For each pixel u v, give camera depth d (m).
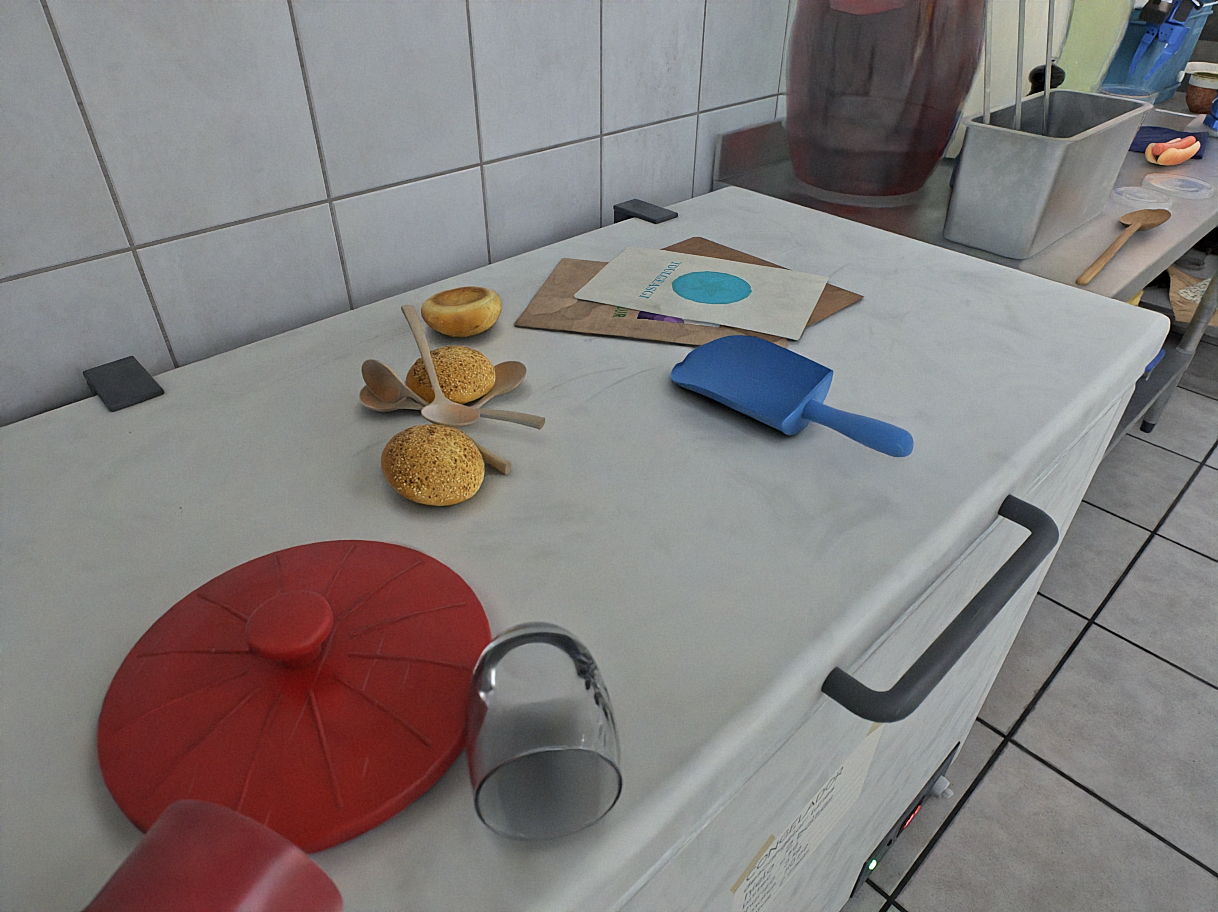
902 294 0.837
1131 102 1.045
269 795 0.350
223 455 0.594
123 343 0.744
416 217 0.906
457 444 0.546
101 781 0.376
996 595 0.508
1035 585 1.002
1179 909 1.134
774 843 0.588
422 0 0.798
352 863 0.345
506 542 0.516
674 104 1.115
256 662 0.403
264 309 0.828
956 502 0.553
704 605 0.472
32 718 0.404
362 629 0.422
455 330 0.722
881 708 0.439
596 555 0.507
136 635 0.450
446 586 0.459
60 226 0.667
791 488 0.565
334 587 0.449
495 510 0.543
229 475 0.573
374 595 0.445
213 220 0.753
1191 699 1.434
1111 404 0.788
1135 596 1.646
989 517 0.580
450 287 0.845
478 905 0.331
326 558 0.474
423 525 0.530
